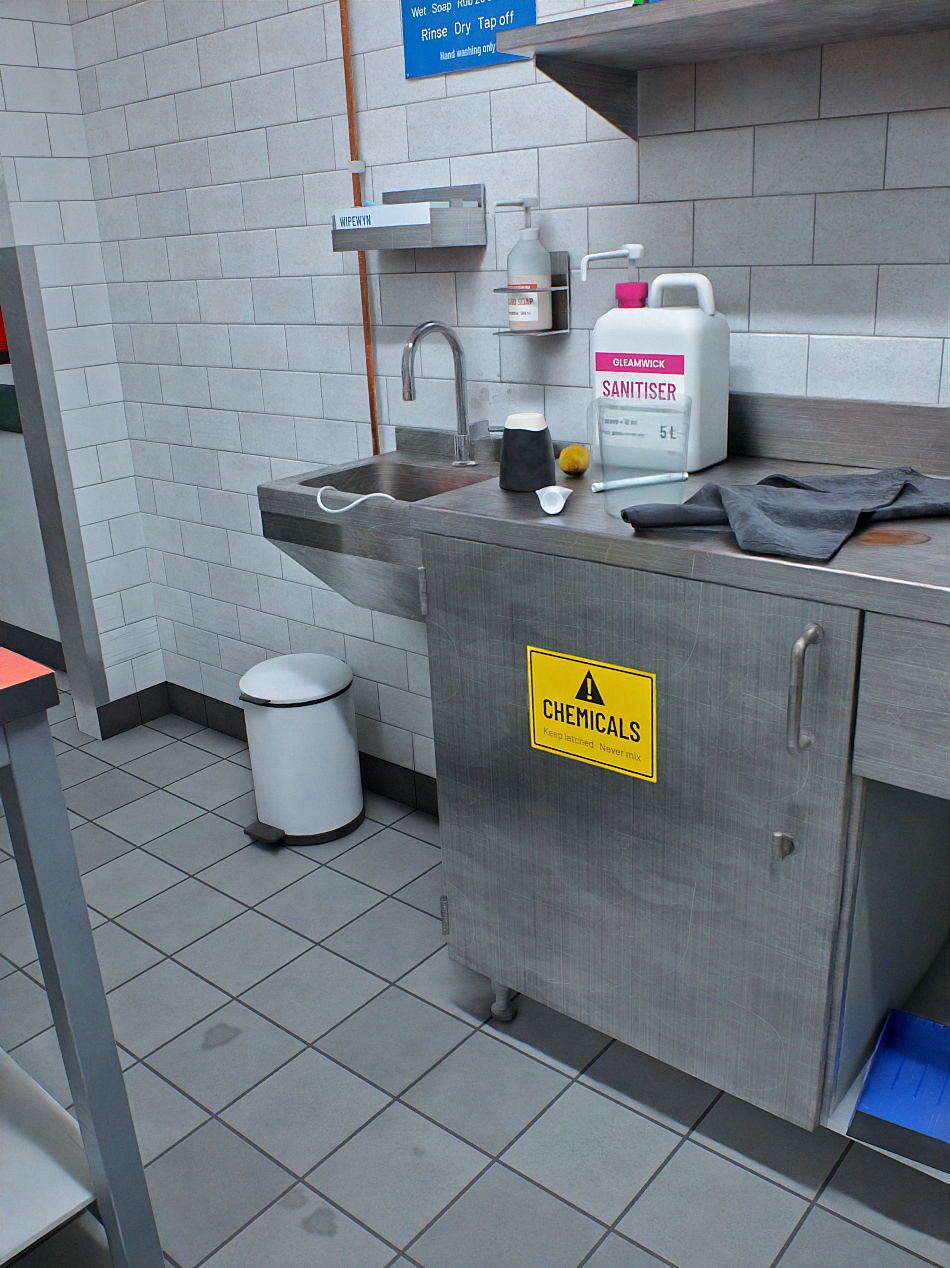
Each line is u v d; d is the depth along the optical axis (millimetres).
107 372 2772
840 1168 1501
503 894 1636
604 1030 1582
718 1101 1634
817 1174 1494
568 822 1504
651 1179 1502
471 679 1544
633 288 1606
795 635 1195
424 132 1953
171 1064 1760
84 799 2648
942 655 1094
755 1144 1551
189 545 2822
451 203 1844
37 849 1045
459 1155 1559
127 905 2204
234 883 2268
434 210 1815
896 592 1093
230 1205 1489
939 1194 1449
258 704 2267
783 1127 1578
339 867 2310
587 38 1359
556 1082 1689
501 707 1522
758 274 1634
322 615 2551
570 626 1398
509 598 1451
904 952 1522
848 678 1169
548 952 1610
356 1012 1867
